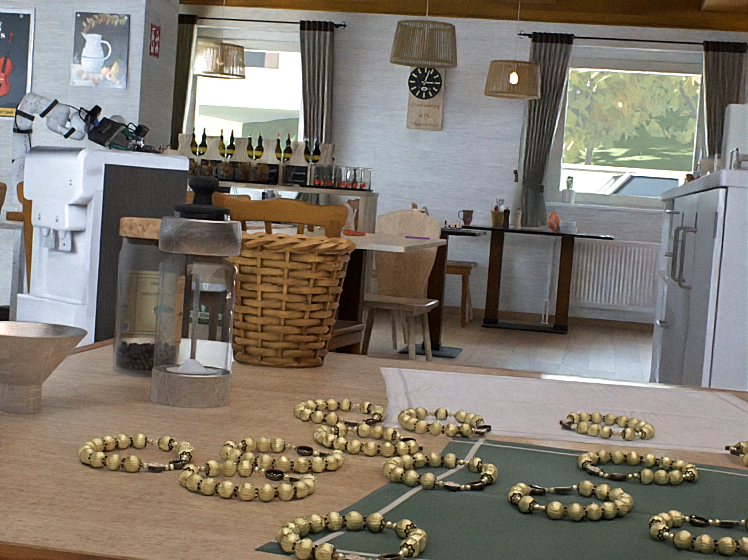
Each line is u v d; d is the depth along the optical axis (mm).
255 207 4467
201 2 11057
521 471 852
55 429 880
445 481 804
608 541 687
